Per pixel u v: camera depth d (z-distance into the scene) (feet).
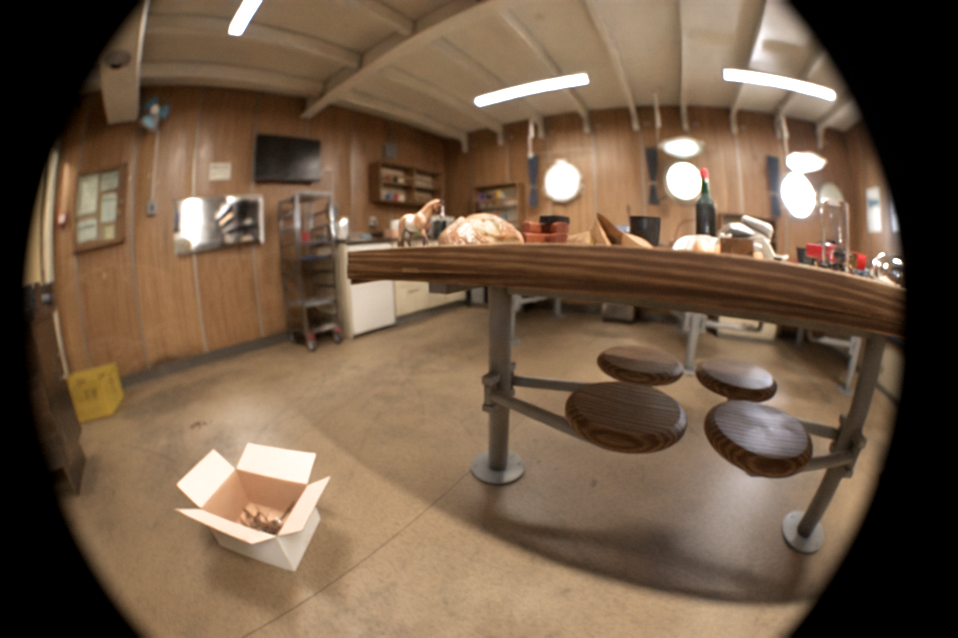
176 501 2.371
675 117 8.432
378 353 8.213
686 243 1.966
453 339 9.339
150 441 3.297
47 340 1.472
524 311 12.636
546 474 3.532
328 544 2.443
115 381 4.090
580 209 11.586
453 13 4.741
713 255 1.101
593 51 6.296
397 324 11.260
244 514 2.550
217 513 2.164
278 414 4.883
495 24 5.603
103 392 3.420
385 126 11.498
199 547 1.906
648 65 6.299
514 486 3.372
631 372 2.707
